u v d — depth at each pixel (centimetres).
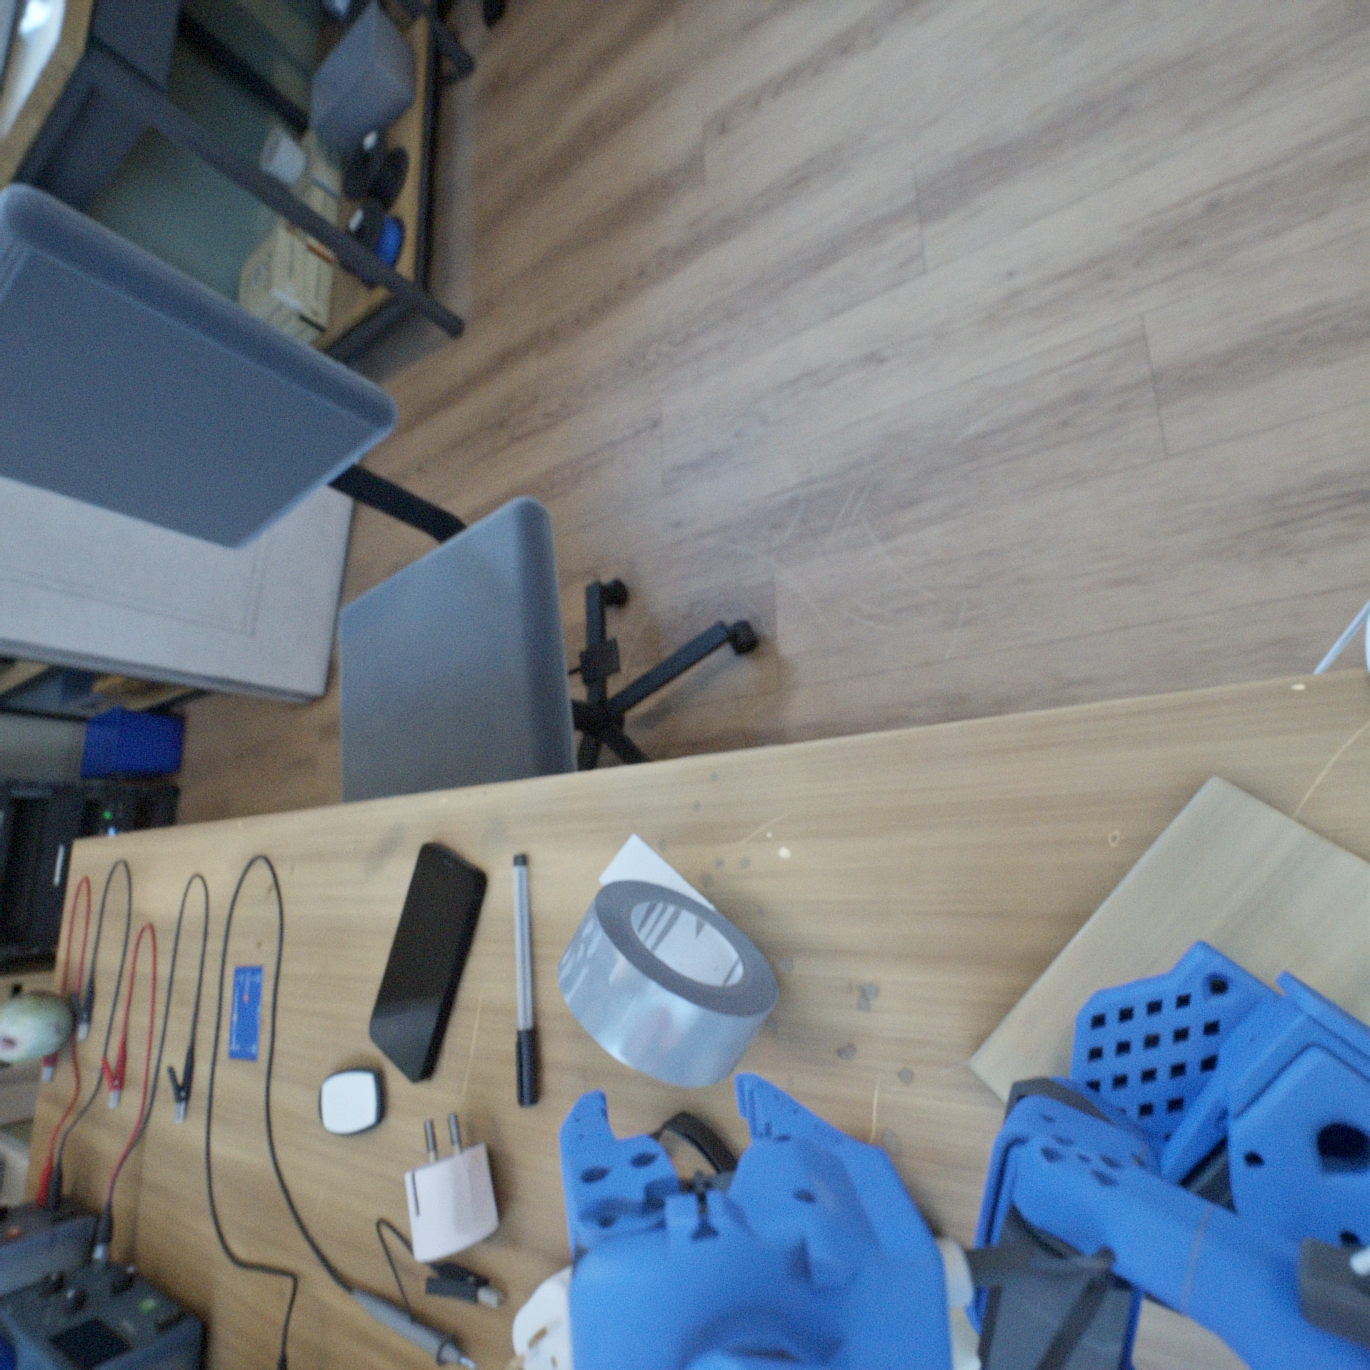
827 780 34.4
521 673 88.3
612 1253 11.7
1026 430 106.1
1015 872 29.2
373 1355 45.9
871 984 31.8
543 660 88.3
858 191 129.2
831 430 124.8
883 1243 12.4
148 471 83.1
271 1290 53.0
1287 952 23.0
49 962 248.2
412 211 184.6
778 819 35.6
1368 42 89.7
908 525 114.2
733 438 136.7
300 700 207.3
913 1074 30.2
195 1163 61.7
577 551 156.1
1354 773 23.9
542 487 166.0
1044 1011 26.5
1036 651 100.7
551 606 91.5
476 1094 44.3
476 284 194.3
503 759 87.8
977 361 111.9
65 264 59.1
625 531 148.9
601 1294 11.6
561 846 43.5
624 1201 13.0
